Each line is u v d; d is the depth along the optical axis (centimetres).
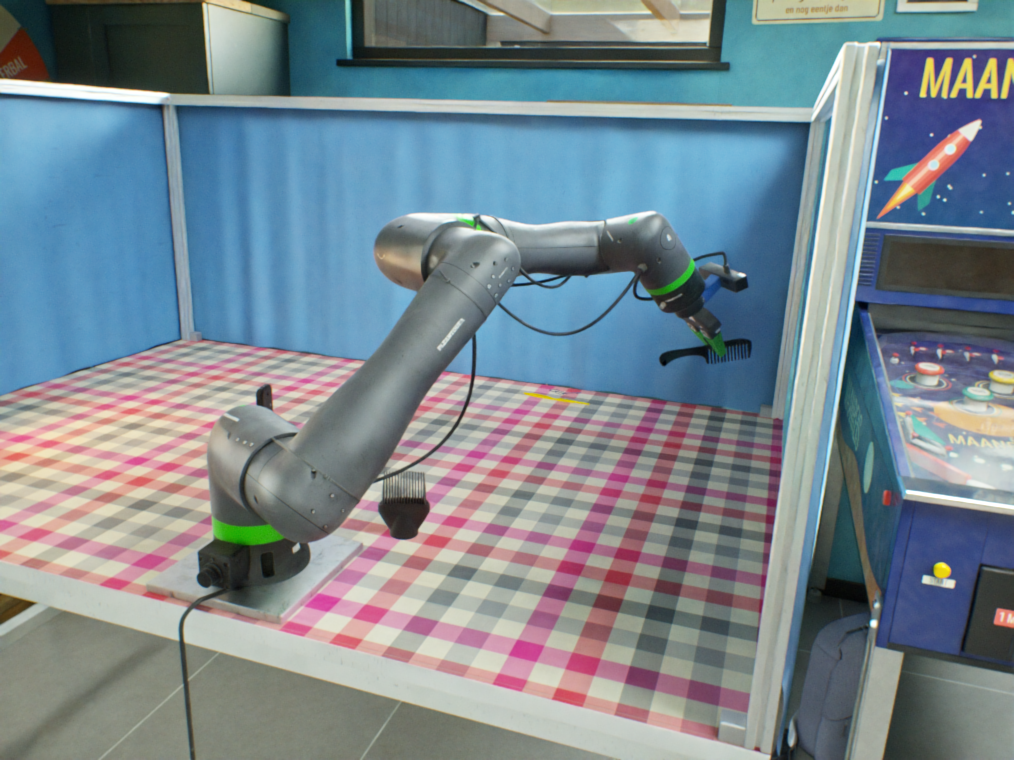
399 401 109.3
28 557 129.7
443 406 209.7
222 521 119.8
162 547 134.3
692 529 147.5
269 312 257.6
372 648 110.0
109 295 235.9
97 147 225.5
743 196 202.2
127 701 218.1
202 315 266.1
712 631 116.7
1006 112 211.8
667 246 145.5
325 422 106.7
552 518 149.8
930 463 167.2
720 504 158.3
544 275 223.9
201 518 144.8
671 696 102.6
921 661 248.0
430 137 224.0
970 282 224.5
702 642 114.1
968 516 138.1
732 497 161.7
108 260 233.9
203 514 146.3
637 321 218.8
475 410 207.6
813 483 96.7
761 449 188.0
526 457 178.1
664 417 207.6
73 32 264.0
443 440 135.5
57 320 219.7
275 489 104.5
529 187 219.0
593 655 110.3
